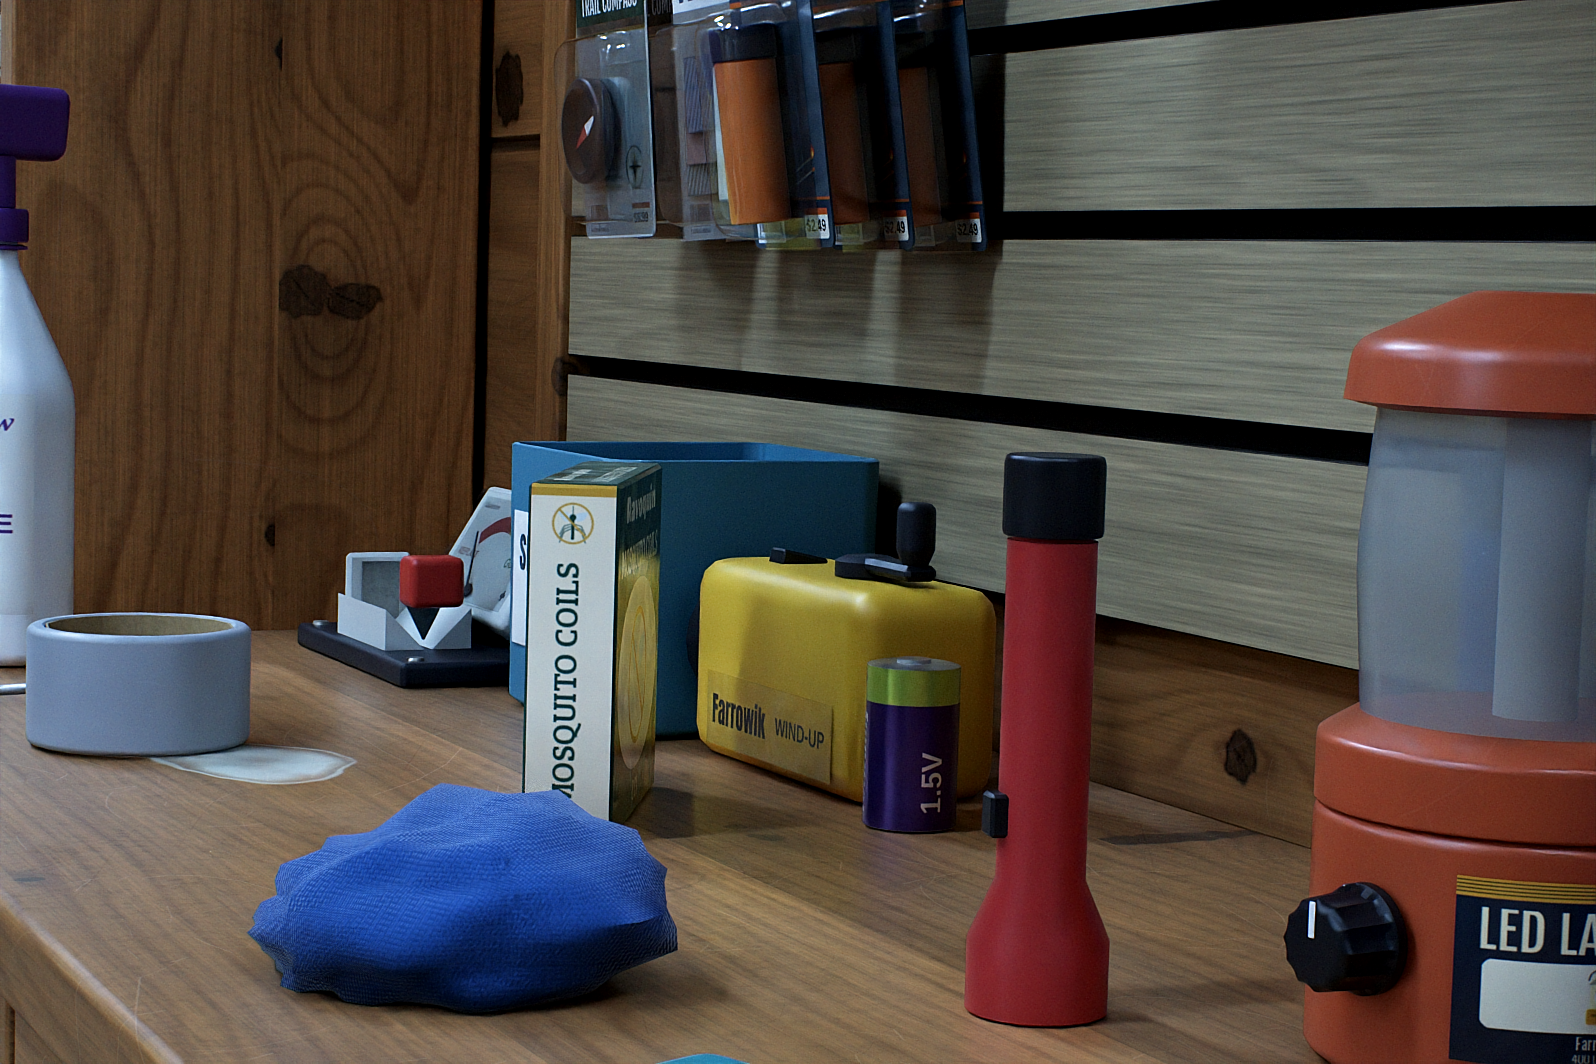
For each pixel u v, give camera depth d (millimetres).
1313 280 1066
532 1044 788
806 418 1428
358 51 1814
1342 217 1073
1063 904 824
